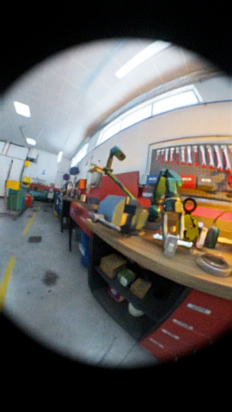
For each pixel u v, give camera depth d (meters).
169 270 0.173
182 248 0.291
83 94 1.145
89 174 2.328
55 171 5.250
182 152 0.709
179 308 0.136
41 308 0.218
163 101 1.044
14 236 0.780
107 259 0.572
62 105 1.344
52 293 0.404
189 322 0.091
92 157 2.390
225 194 0.453
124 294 0.360
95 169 1.789
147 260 0.221
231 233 0.382
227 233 0.408
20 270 0.400
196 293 0.127
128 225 0.397
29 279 0.388
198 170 0.631
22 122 1.312
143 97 1.147
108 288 0.590
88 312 0.368
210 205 0.545
